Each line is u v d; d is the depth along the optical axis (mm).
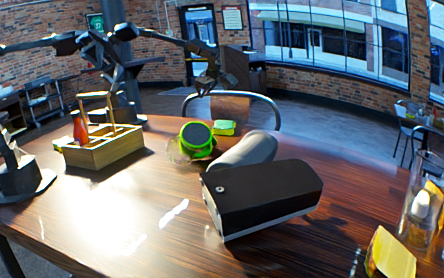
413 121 1702
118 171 842
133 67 2796
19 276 1330
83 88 6378
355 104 4359
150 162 858
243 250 526
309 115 4105
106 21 2416
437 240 465
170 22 5513
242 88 4636
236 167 543
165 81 6807
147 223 626
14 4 4029
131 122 1191
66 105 6055
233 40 5053
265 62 4698
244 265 499
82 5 5132
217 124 991
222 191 512
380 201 589
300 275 464
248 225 520
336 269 460
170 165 824
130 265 539
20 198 803
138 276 516
